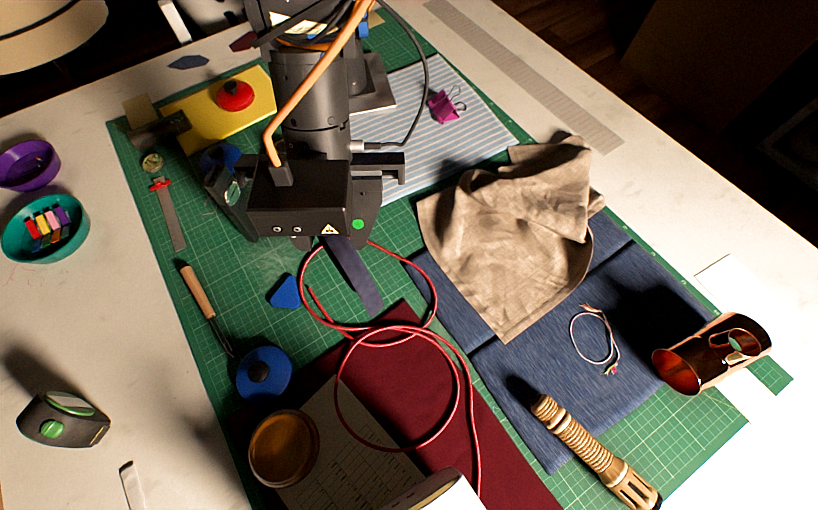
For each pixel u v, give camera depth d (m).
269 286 0.514
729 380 0.441
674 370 0.444
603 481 0.385
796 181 1.646
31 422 0.385
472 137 0.620
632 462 0.407
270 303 0.497
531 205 0.511
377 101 0.644
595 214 0.545
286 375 0.446
